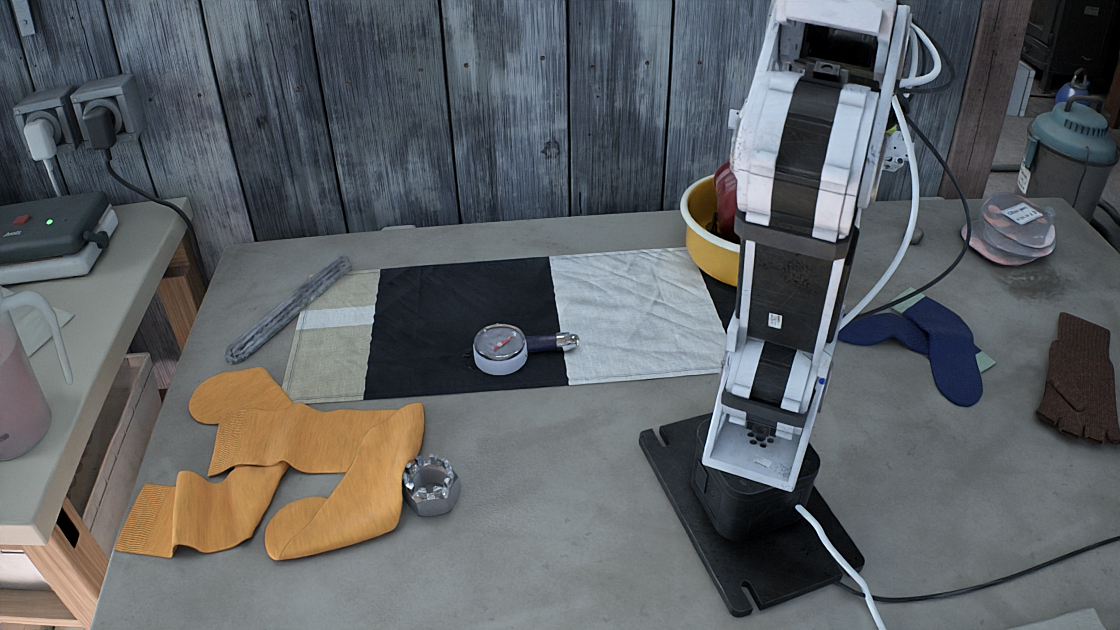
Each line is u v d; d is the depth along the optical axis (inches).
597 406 31.08
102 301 34.77
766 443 24.75
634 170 44.73
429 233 41.29
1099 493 26.27
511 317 35.41
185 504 26.00
